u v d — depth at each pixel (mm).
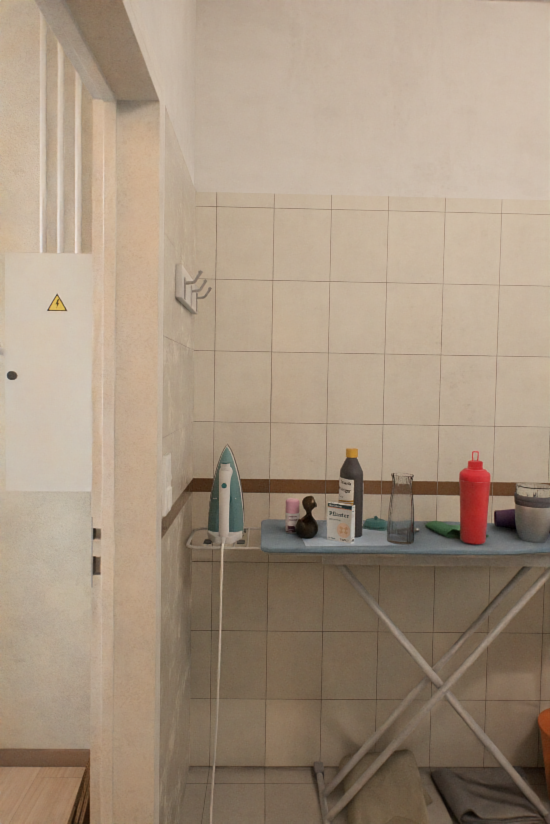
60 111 1993
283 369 2079
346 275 2069
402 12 2043
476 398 2097
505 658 2140
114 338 1316
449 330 2085
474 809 1872
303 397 2084
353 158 2060
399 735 1840
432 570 2121
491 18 2050
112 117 1294
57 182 2043
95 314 1324
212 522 1822
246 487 2093
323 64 2045
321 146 2056
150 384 1333
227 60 2037
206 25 2031
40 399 1923
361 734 2141
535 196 2079
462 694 2142
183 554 1870
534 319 2090
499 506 2116
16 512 2088
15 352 1915
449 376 2092
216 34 2033
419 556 1706
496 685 2144
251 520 2099
